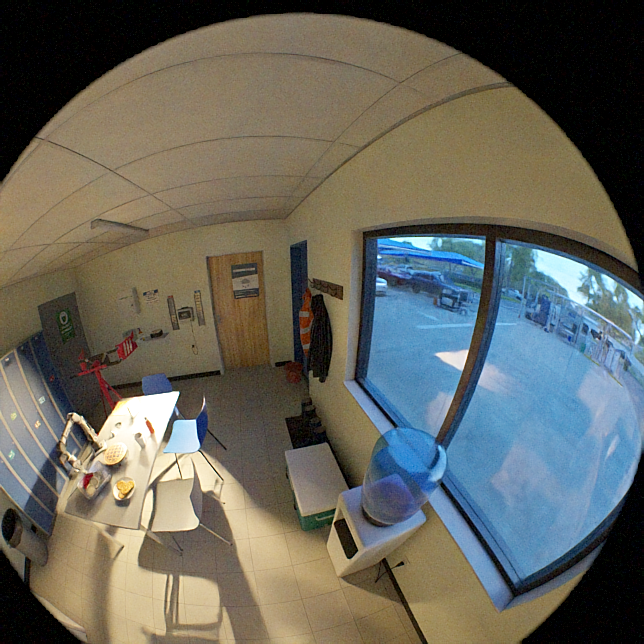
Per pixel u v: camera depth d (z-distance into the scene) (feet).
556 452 4.563
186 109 0.960
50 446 3.947
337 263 4.754
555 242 0.655
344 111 1.395
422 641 1.245
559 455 4.326
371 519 2.316
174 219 6.171
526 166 0.438
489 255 1.478
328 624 2.342
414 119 1.195
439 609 1.450
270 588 3.276
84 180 1.254
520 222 0.879
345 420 5.710
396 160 1.928
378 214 2.805
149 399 6.244
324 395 7.393
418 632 1.544
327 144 2.414
